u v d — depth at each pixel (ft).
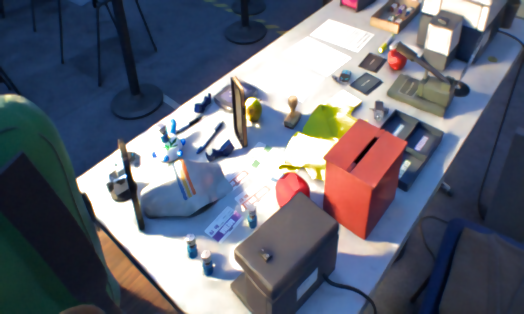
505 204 5.809
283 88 4.404
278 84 4.460
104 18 11.699
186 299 2.732
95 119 8.423
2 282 1.738
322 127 3.826
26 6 12.443
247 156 3.679
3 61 10.184
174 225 3.167
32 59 10.208
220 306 2.690
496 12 4.571
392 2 5.727
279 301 2.392
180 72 9.574
